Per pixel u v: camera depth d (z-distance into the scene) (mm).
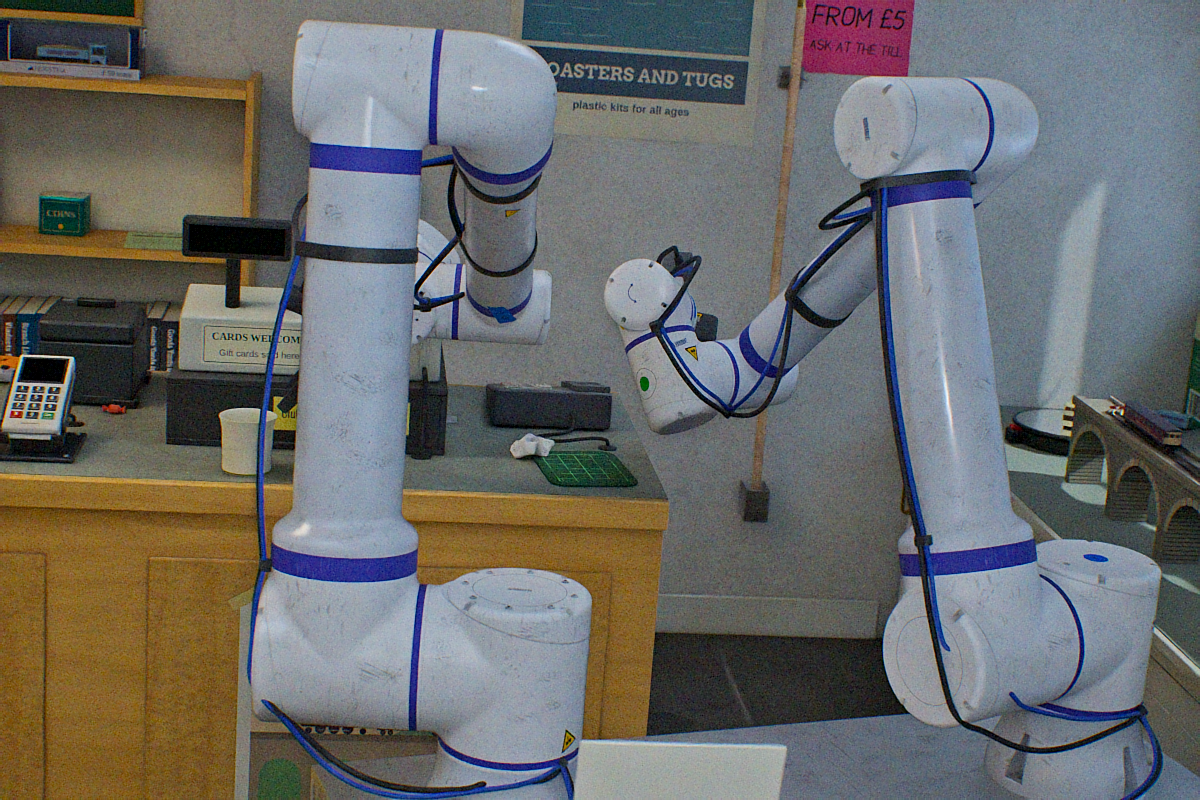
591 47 4520
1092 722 2340
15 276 4498
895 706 4524
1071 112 4679
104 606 2775
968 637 2178
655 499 2794
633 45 4529
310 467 2053
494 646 2048
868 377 4788
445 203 4574
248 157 4253
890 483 4861
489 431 3090
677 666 4668
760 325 2686
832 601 4907
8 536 2735
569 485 2820
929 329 2234
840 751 2460
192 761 2837
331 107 1998
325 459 2043
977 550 2205
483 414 3190
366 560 2040
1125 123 4700
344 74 1987
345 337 2024
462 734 2087
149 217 4498
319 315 2031
